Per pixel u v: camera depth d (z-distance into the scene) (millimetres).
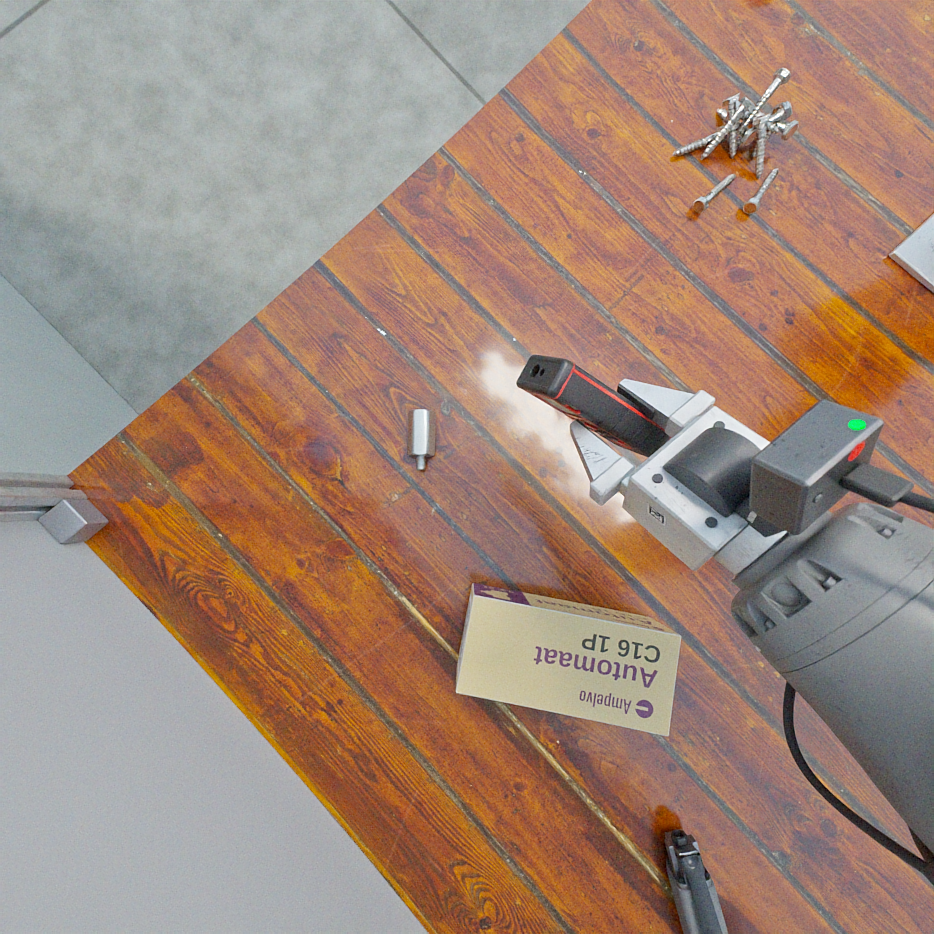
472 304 626
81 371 1283
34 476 561
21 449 847
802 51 651
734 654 586
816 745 577
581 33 656
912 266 617
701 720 580
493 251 632
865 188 635
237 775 509
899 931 561
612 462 307
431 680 585
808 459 191
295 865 485
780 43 652
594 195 637
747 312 623
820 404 203
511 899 564
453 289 628
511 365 618
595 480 302
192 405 616
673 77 650
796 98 646
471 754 577
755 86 648
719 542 255
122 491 607
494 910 563
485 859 568
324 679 586
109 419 1189
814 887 565
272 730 581
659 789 573
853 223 632
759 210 634
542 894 564
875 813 571
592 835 569
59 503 570
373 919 513
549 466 607
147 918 361
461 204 637
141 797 418
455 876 566
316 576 596
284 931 430
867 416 193
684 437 284
